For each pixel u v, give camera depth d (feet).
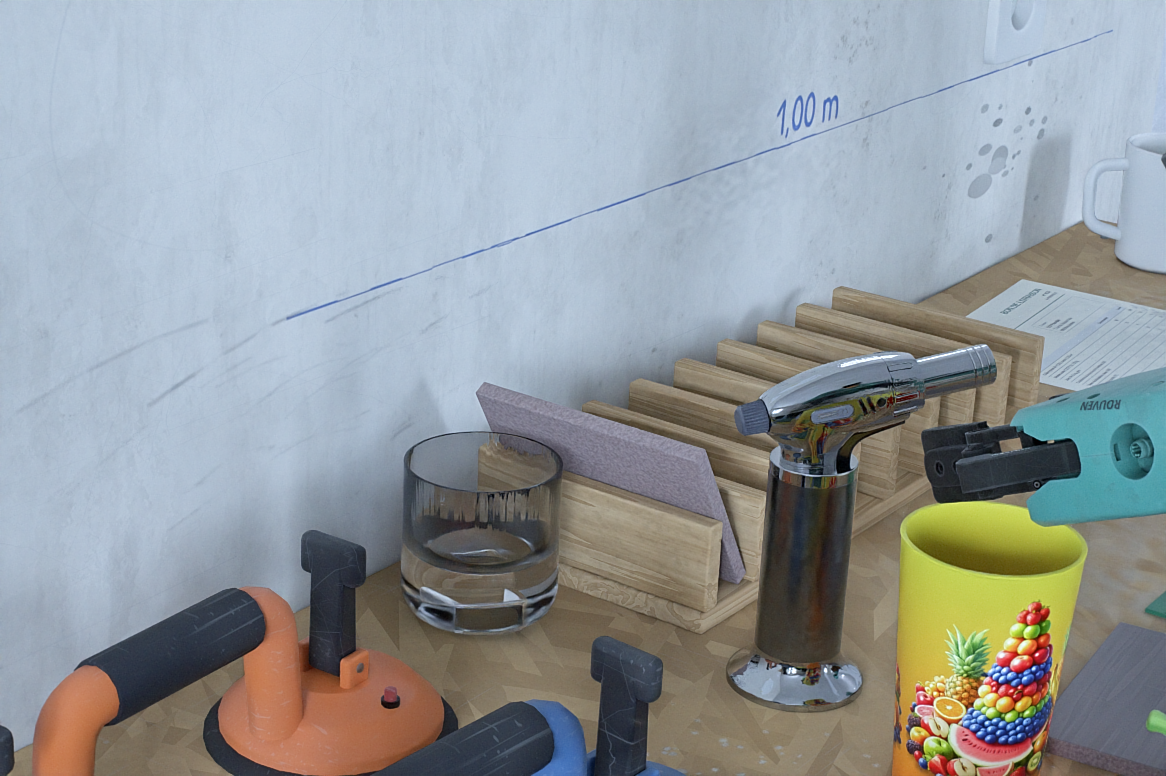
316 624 3.399
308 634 3.766
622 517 3.870
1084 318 5.512
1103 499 2.797
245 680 3.295
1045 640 3.196
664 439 3.755
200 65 3.351
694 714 3.575
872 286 5.359
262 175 3.521
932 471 3.118
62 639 3.409
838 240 5.159
